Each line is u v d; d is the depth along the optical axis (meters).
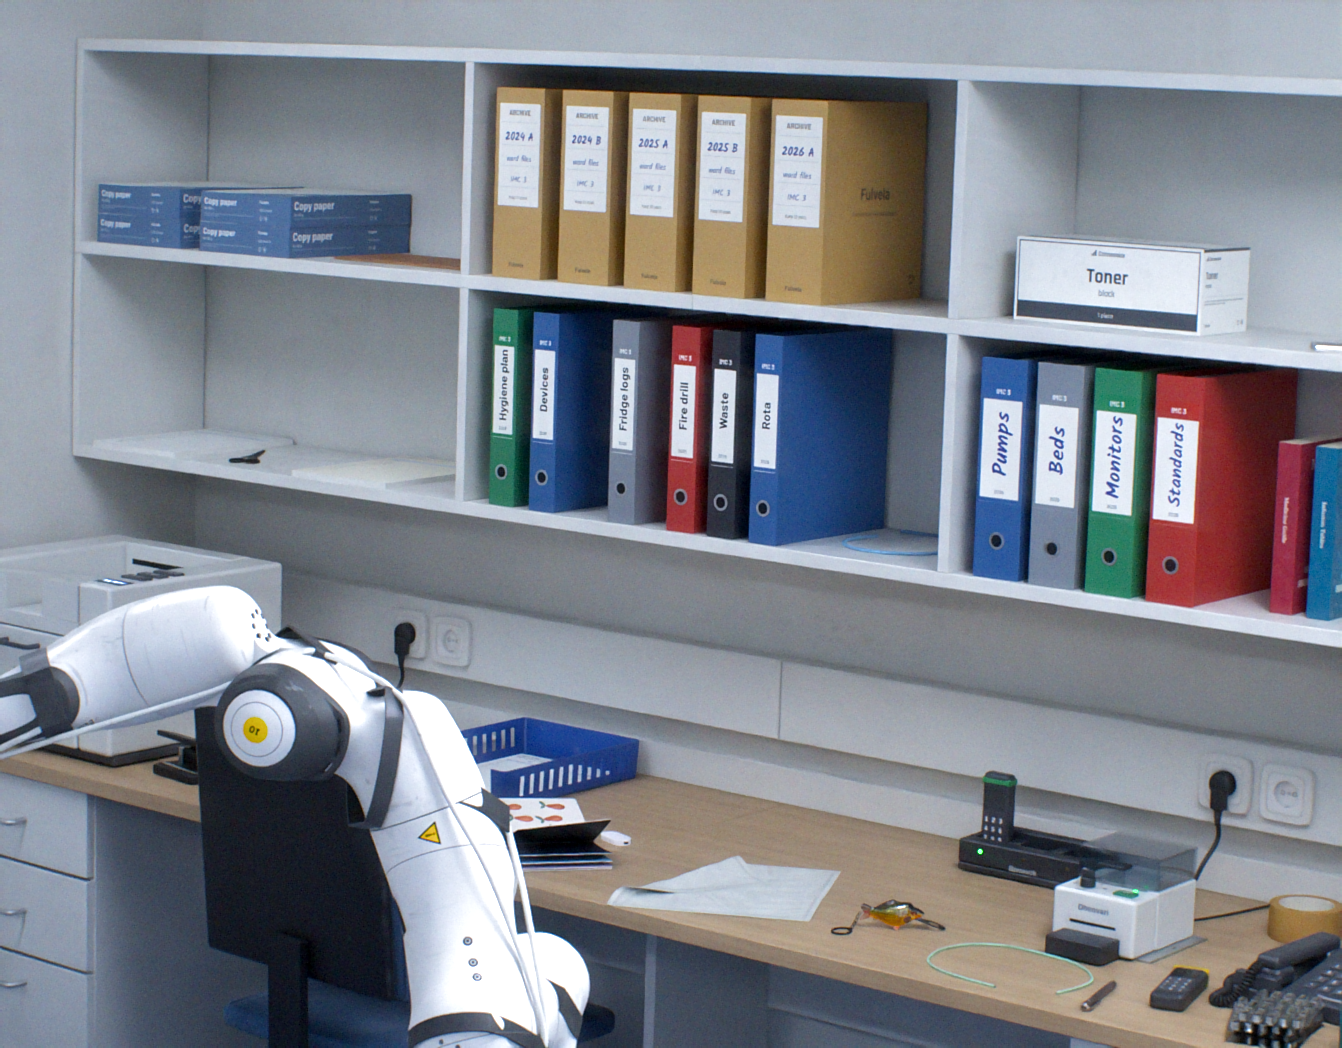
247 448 5.695
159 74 5.750
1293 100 4.507
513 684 5.456
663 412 4.970
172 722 5.331
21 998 5.349
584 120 4.937
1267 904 4.593
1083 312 4.487
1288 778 4.542
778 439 4.748
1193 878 4.598
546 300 5.244
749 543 4.792
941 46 4.865
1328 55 4.467
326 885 4.690
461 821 2.792
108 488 5.795
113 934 5.275
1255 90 4.201
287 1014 4.759
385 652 5.636
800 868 4.742
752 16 5.080
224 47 5.382
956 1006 4.154
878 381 4.936
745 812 5.088
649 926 4.465
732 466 4.806
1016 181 4.605
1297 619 4.279
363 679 2.889
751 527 4.795
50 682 2.839
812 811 5.109
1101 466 4.410
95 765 5.259
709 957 5.018
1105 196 4.712
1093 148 4.717
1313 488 4.316
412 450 5.618
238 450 5.677
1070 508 4.447
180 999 5.415
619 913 4.496
